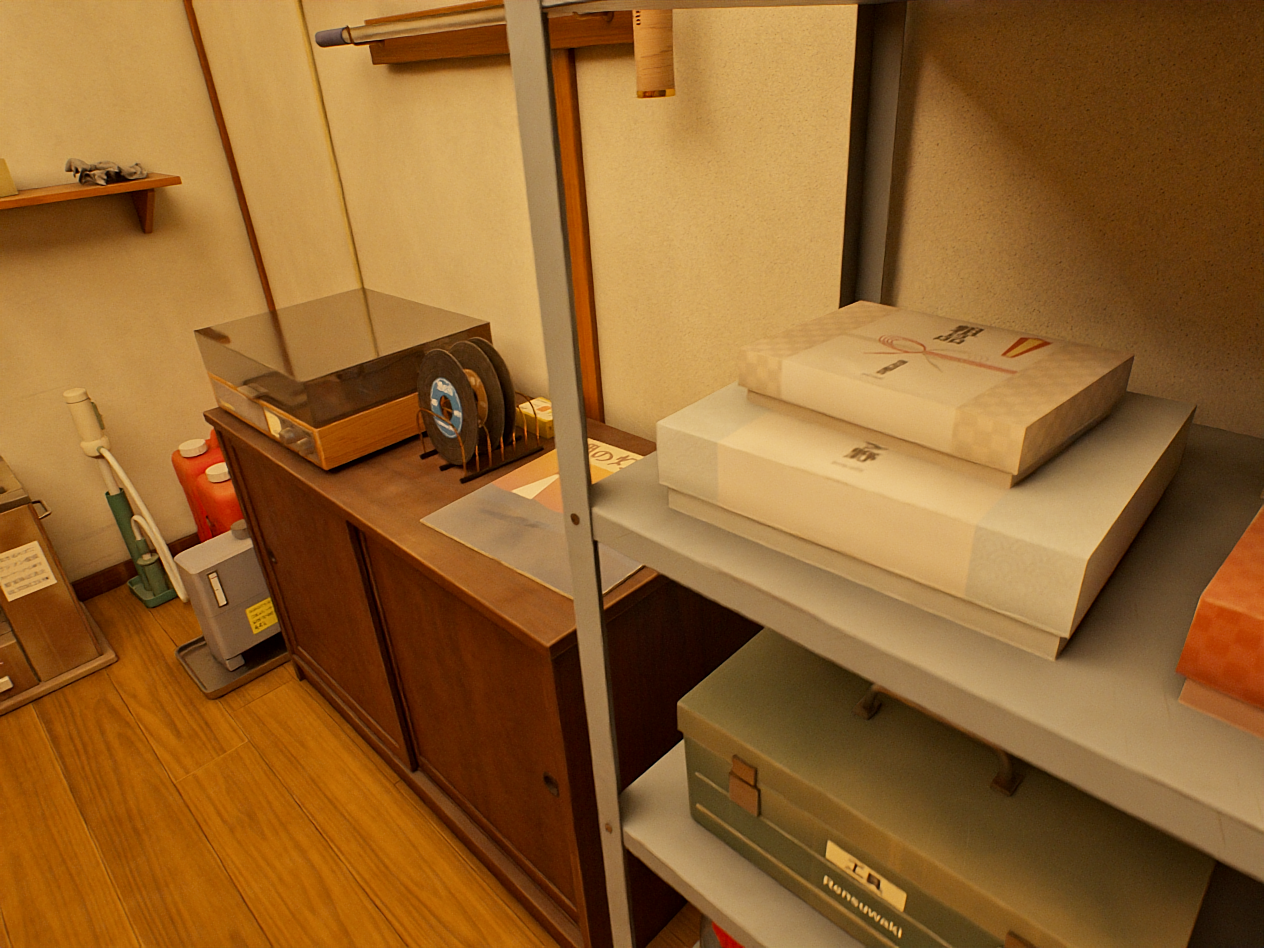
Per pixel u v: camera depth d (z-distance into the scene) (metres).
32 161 1.942
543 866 1.276
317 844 1.520
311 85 1.780
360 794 1.619
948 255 0.897
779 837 0.773
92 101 1.991
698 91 1.055
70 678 1.975
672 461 0.655
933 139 0.862
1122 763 0.421
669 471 0.663
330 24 1.632
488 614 0.979
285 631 1.863
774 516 0.600
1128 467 0.536
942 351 0.617
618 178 1.216
